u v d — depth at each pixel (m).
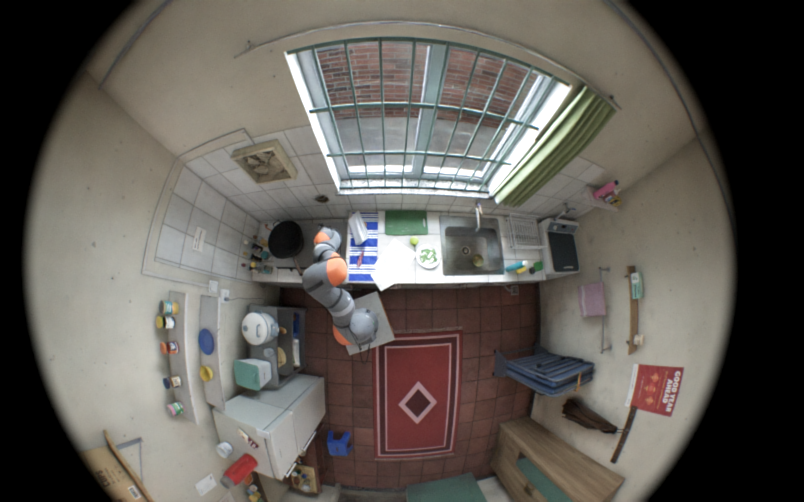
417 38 0.387
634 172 0.557
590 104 0.340
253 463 0.747
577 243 1.454
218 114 0.574
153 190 0.607
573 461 0.633
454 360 2.064
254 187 1.215
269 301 1.997
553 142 0.613
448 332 2.140
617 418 0.503
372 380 2.055
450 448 1.782
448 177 1.319
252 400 1.202
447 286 1.993
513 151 0.927
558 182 0.986
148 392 0.443
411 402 1.975
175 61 0.221
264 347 1.491
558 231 1.469
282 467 0.829
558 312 1.710
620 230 0.880
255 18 0.228
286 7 0.226
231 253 1.393
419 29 0.343
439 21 0.303
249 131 0.732
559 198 1.168
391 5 0.264
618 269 0.916
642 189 0.571
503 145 0.941
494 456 1.592
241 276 1.527
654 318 0.473
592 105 0.333
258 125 0.710
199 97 0.443
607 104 0.285
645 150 0.350
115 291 0.386
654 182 0.431
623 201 0.804
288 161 0.961
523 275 1.460
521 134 0.807
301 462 1.394
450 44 0.390
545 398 1.580
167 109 0.405
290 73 0.487
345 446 1.686
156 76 0.219
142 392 0.402
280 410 1.163
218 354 0.953
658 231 0.470
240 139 0.768
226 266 1.331
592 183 0.876
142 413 0.337
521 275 1.461
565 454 0.784
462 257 1.698
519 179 0.948
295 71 0.506
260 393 1.363
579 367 1.084
